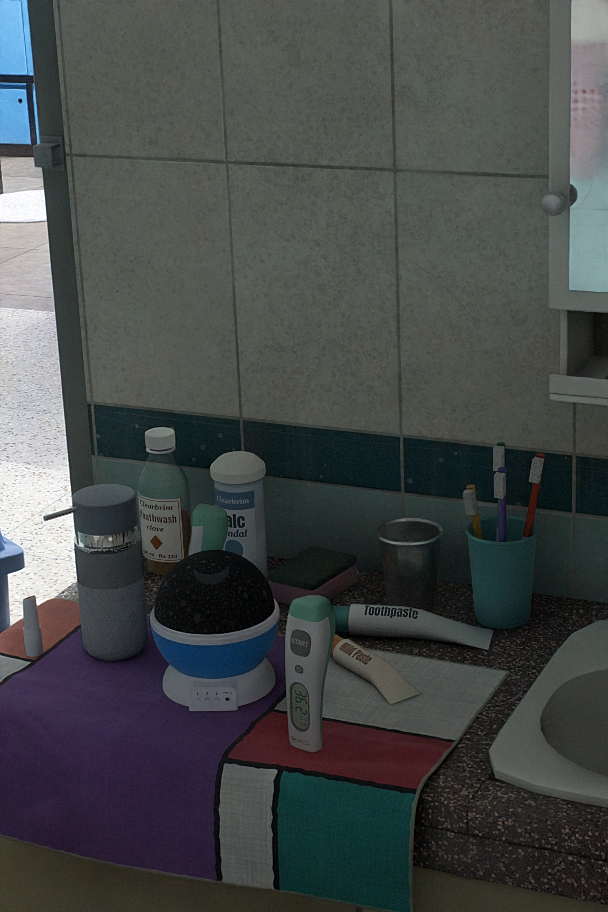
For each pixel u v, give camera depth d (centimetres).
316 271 207.5
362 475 213.6
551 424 201.9
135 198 213.9
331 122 200.9
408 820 168.1
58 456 497.4
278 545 221.5
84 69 211.1
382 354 207.5
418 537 209.4
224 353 215.8
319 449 214.8
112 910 190.3
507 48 190.2
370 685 189.4
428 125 196.4
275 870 174.4
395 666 193.2
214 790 175.6
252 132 205.1
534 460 196.0
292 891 174.2
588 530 204.3
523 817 165.0
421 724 181.3
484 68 191.9
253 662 185.5
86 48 210.1
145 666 195.6
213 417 219.3
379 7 194.4
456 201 198.0
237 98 204.5
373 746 176.9
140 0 205.4
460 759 174.8
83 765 181.2
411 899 169.0
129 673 194.3
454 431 207.0
